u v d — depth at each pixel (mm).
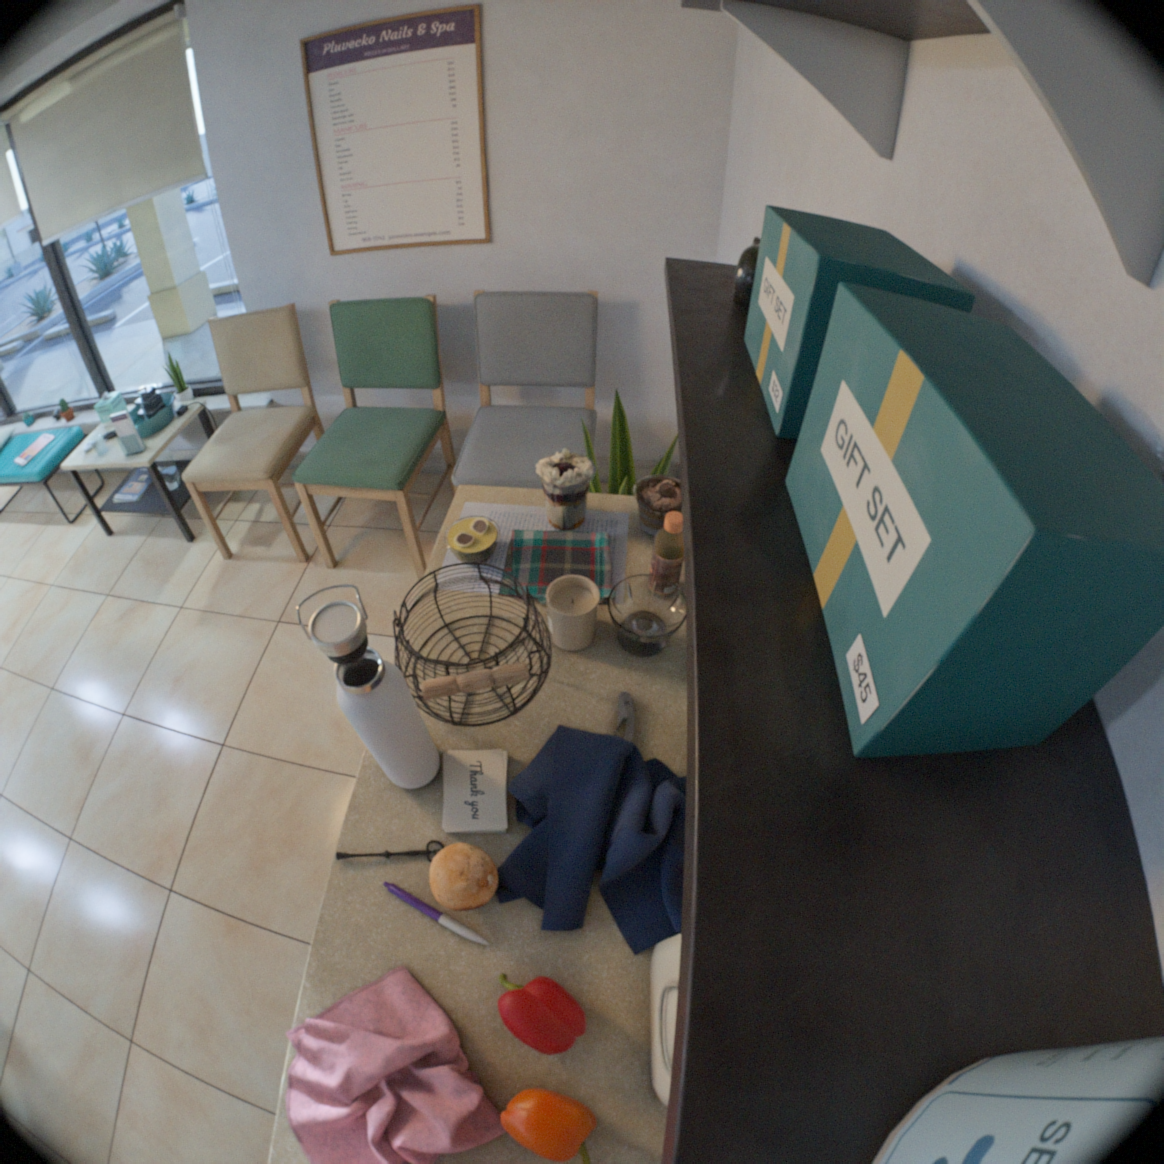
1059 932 141
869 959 151
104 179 1423
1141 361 175
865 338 205
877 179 471
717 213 1556
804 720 219
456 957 517
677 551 839
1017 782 190
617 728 708
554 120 1372
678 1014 155
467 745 697
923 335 188
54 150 1248
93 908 1137
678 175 1476
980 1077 99
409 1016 459
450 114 1360
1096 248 189
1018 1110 69
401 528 2280
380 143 1432
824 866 177
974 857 171
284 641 1885
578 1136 344
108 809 1376
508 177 1533
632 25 1101
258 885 1298
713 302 530
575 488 883
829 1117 113
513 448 1835
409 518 1850
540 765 665
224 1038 973
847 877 173
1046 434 142
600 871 590
